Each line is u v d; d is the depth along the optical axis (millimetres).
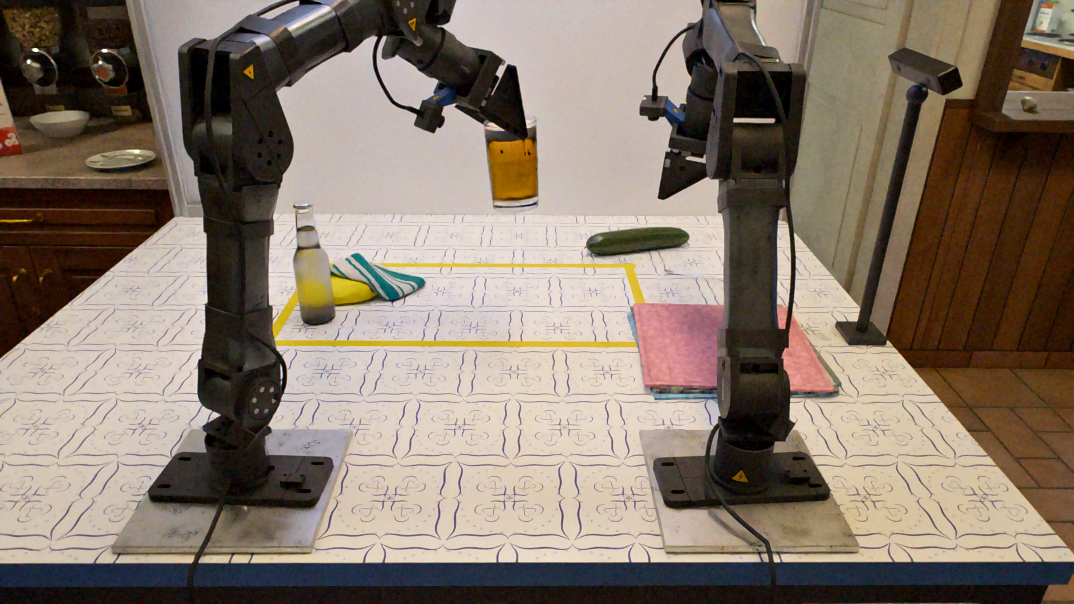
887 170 2533
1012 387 2672
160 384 1043
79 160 1909
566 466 893
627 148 1609
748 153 799
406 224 1614
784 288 1345
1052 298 2655
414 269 1402
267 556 761
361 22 798
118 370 1074
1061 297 2653
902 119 2432
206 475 842
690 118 1052
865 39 2678
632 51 1517
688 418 984
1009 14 2182
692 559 763
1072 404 2580
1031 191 2474
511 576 767
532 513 821
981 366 2783
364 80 1537
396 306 1265
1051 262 2591
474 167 1624
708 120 1040
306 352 1125
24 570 754
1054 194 2479
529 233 1574
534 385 1051
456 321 1219
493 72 938
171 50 1505
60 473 872
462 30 1495
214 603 793
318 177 1629
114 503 828
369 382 1053
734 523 797
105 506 823
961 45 2269
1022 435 2417
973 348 2750
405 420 973
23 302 1914
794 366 1074
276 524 788
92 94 2316
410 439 937
